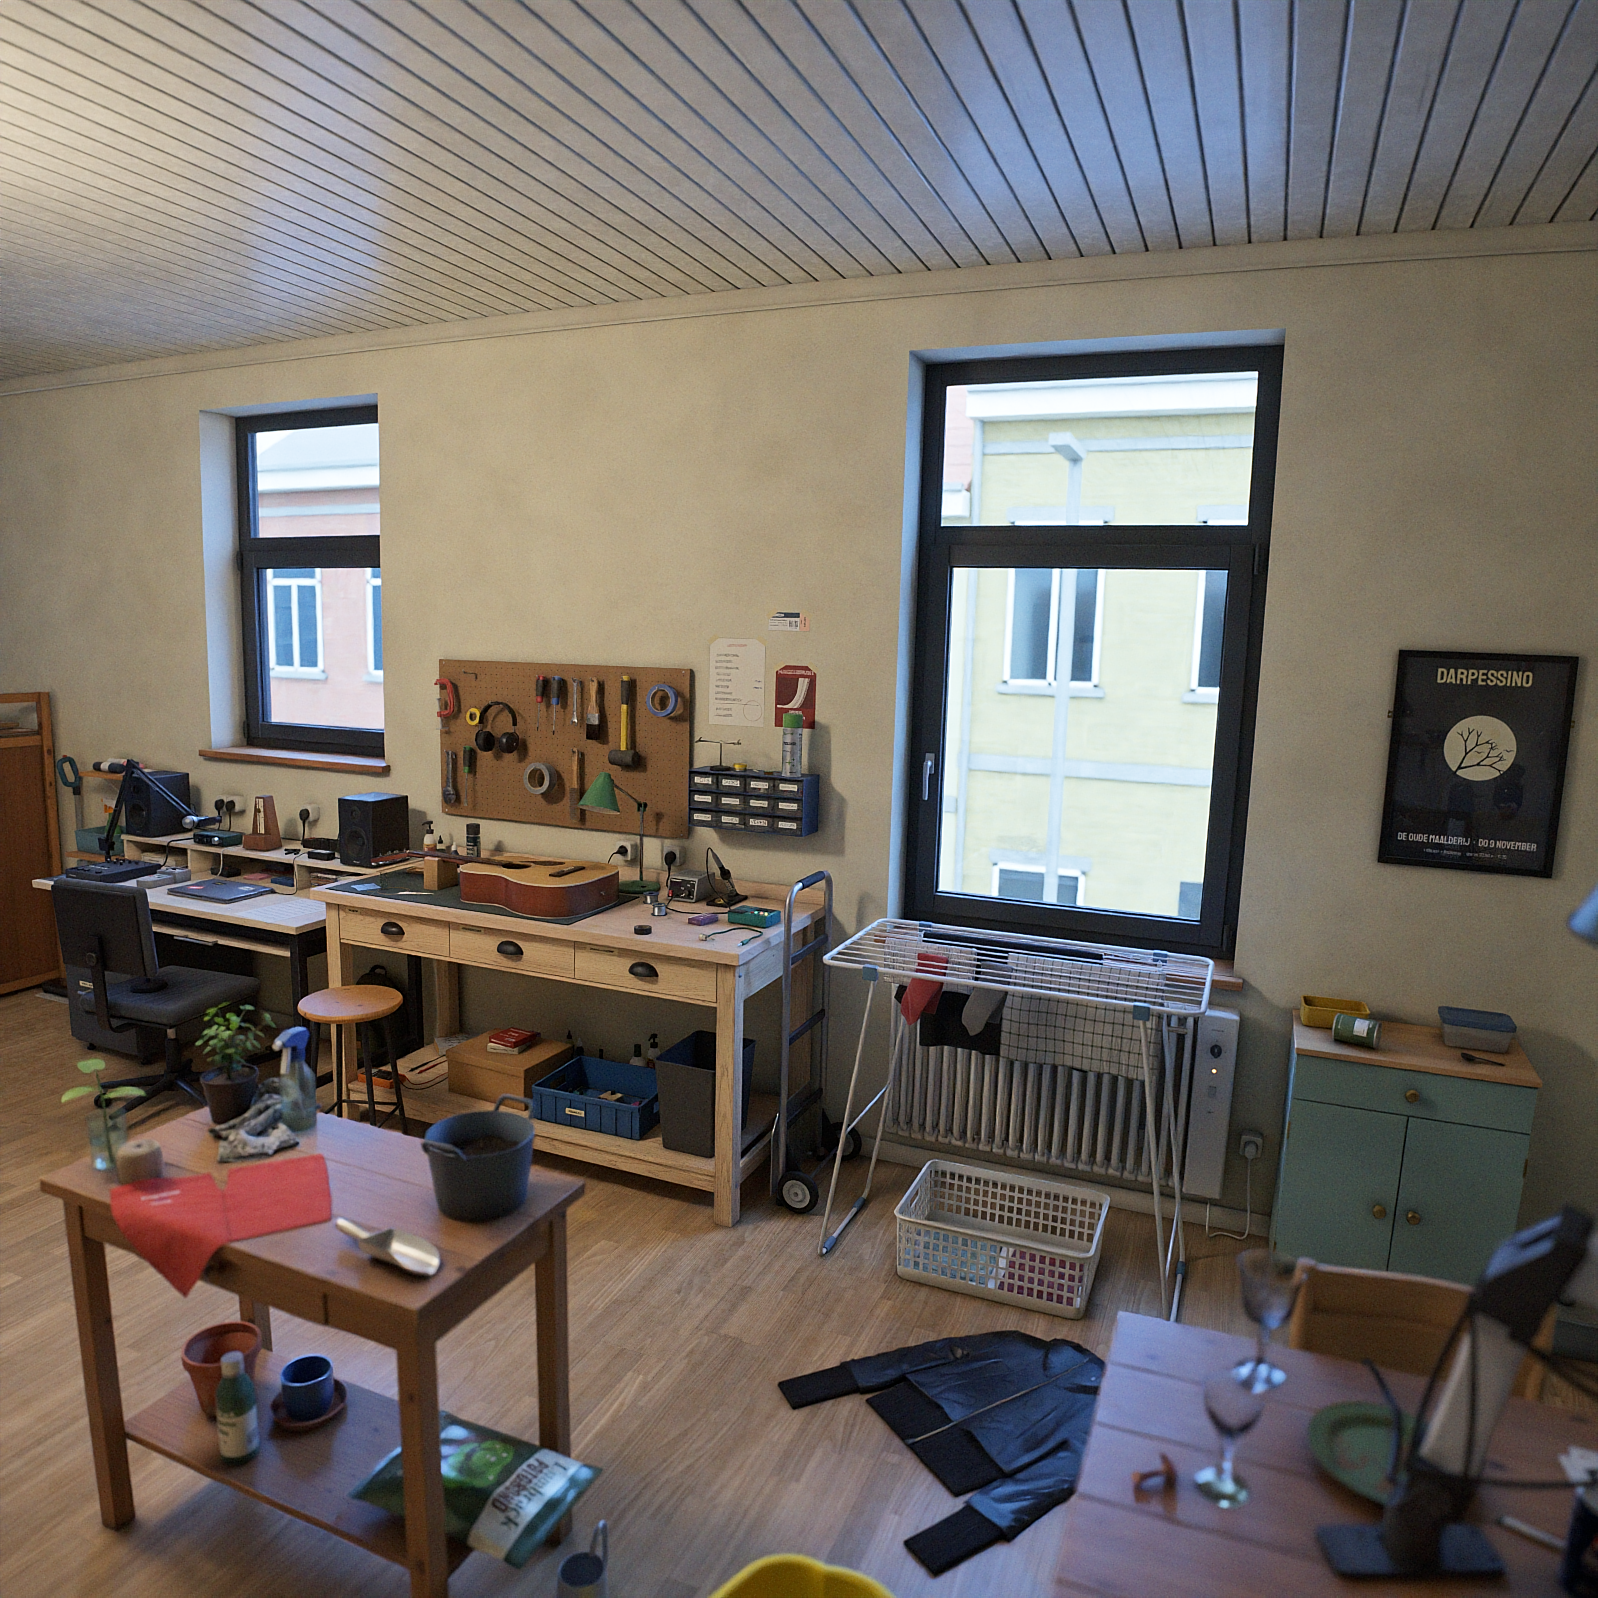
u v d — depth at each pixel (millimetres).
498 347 4010
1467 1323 1635
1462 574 2951
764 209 2895
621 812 4035
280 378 4422
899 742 3683
